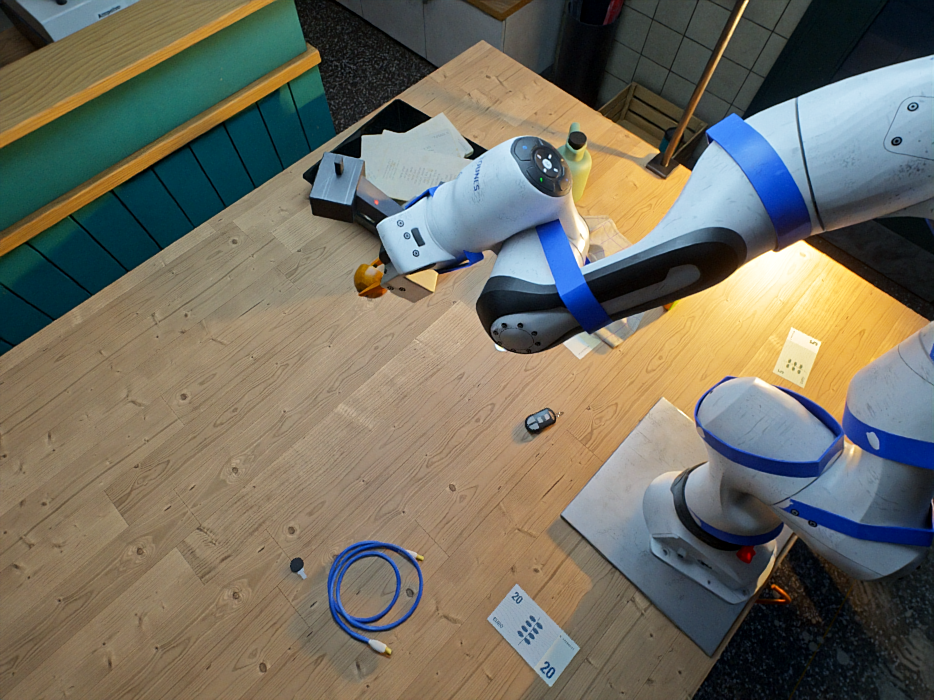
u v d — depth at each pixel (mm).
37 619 809
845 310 1067
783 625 1563
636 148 1261
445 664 788
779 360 1016
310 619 813
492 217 509
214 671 781
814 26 1713
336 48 2712
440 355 1014
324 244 1128
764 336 1039
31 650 791
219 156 1286
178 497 892
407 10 2441
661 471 910
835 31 1682
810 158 370
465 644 800
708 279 425
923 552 502
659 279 432
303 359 1008
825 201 378
